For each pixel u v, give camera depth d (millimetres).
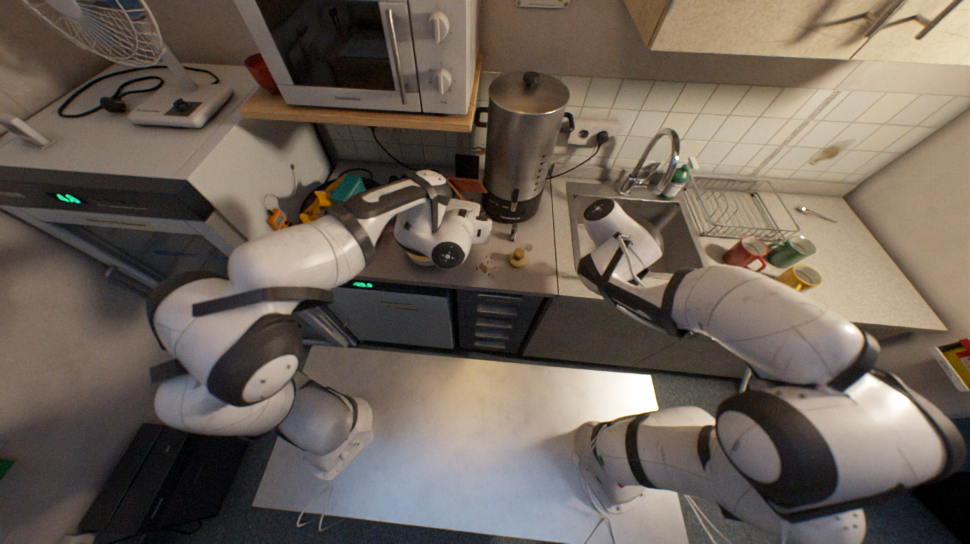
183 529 1355
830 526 325
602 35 881
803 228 1150
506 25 885
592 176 1283
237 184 853
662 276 1030
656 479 527
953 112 953
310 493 835
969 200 923
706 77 944
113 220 803
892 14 518
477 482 849
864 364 311
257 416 464
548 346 1508
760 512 369
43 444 946
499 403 960
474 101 788
